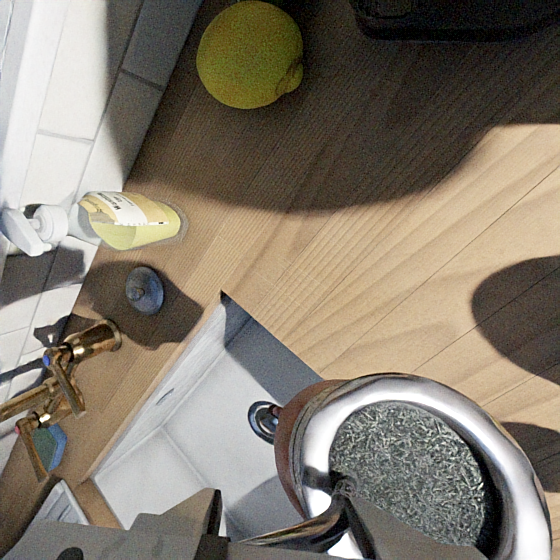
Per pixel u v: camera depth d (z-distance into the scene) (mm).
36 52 231
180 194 384
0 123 264
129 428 573
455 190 233
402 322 264
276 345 601
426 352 257
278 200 313
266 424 634
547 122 202
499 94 213
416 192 247
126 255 458
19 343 520
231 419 688
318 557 66
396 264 261
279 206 313
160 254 417
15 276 412
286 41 242
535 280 215
